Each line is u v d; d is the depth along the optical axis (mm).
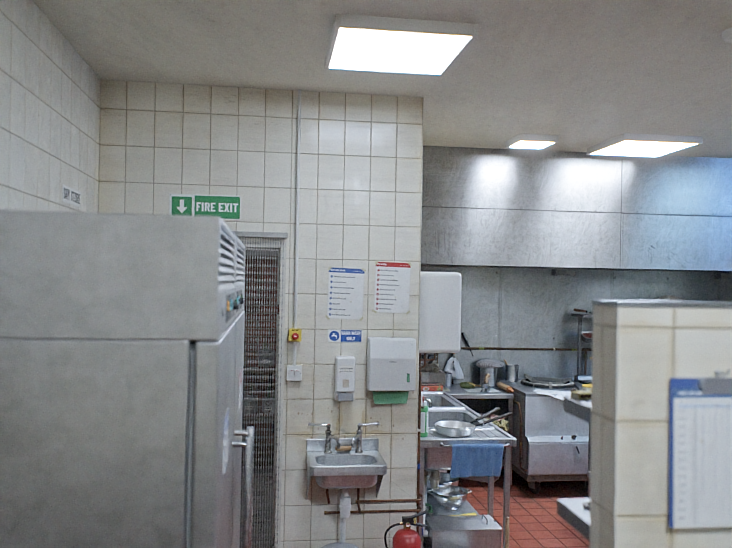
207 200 3950
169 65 3596
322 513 4033
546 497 5998
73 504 1474
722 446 1516
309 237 4028
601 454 1562
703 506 1508
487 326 6852
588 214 5766
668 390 1513
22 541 1461
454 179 5614
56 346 1471
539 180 5707
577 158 5751
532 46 3201
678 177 5861
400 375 3966
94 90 3752
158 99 3921
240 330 2575
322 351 4036
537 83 3794
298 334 3968
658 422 1511
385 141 4089
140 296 1494
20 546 1461
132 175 3900
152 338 1497
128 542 1489
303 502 4018
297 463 4015
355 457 3960
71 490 1474
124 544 1488
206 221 1512
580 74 3618
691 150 5616
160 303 1499
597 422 1584
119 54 3436
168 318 1501
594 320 1606
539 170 5708
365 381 4068
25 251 1464
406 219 4104
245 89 3984
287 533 4006
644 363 1506
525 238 5694
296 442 4014
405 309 4099
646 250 5829
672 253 5859
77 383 1476
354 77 3741
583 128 4879
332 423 4042
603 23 2906
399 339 3990
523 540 4994
